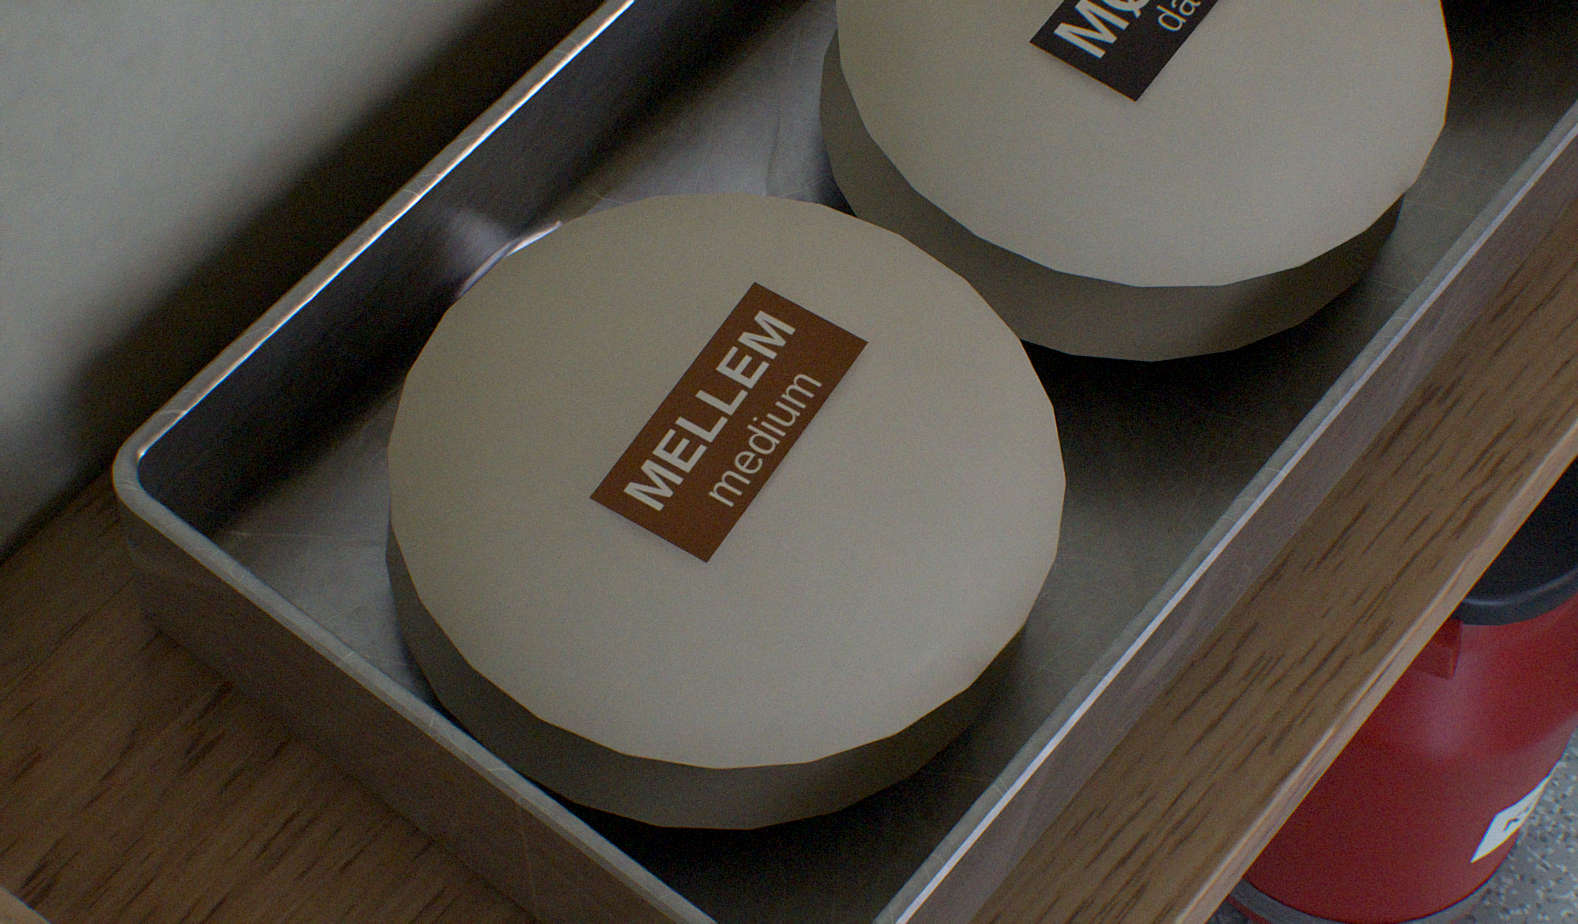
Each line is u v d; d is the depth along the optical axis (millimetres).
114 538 591
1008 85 588
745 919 556
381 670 531
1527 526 1093
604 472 541
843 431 548
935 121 591
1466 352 629
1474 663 1110
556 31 656
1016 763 528
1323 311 627
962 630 540
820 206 587
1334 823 1185
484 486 543
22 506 589
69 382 578
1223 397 615
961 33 594
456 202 592
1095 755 564
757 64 650
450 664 561
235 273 605
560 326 556
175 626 570
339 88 597
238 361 560
